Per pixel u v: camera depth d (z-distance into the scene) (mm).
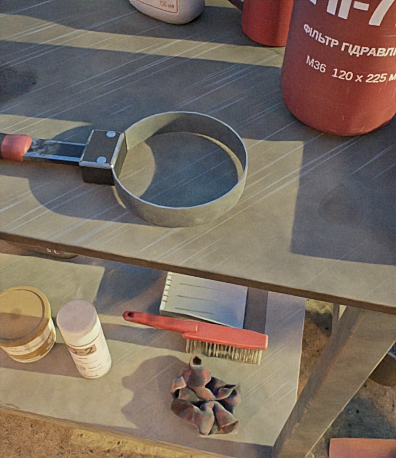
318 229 413
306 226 414
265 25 546
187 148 465
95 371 933
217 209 404
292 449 748
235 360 987
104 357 922
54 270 1101
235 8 613
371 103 429
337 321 531
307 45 413
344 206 428
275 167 453
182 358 989
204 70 537
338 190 439
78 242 398
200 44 565
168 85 519
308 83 434
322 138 478
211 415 886
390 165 459
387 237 410
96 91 510
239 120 490
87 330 808
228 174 447
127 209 419
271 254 396
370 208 428
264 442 899
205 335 954
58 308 1046
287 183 442
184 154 460
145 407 930
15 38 561
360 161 461
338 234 410
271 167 453
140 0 580
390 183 446
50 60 539
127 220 412
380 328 419
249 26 561
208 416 882
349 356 471
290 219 418
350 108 433
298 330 1033
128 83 519
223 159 458
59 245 399
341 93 423
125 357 987
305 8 398
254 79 530
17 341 883
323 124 456
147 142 468
